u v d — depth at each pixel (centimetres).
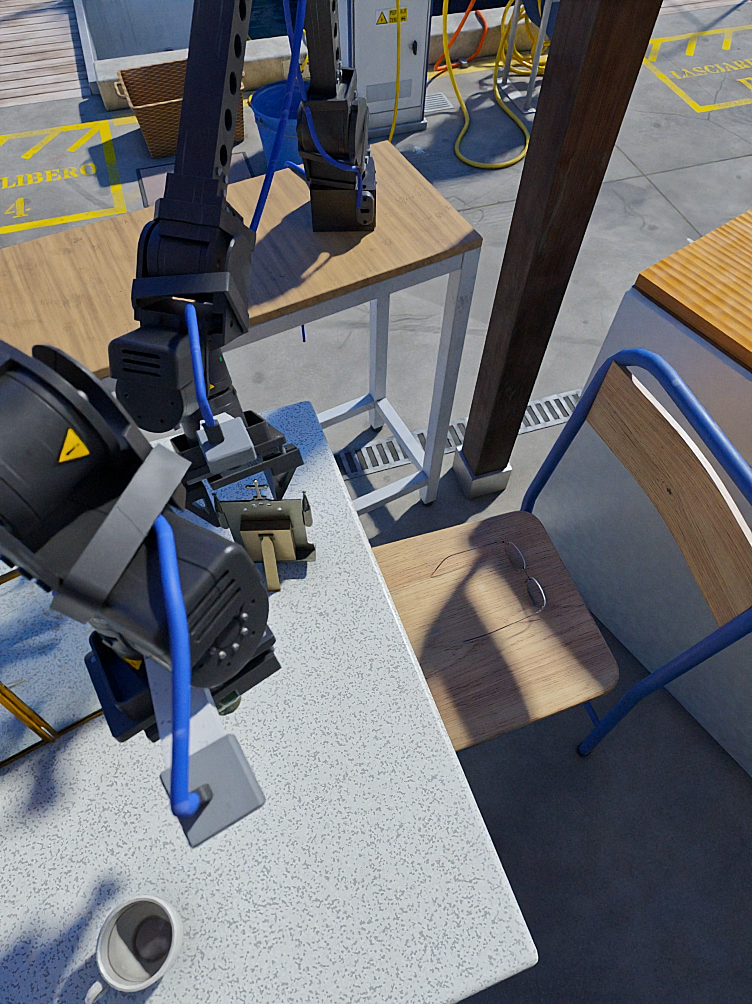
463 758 131.0
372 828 57.8
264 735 61.9
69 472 26.6
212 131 48.8
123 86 231.4
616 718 102.4
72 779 59.5
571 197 95.4
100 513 28.5
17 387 25.4
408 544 105.5
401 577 102.3
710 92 275.7
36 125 253.5
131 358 47.0
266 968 52.3
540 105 89.9
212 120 48.7
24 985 51.4
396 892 55.2
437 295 204.8
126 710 35.5
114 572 26.7
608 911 117.4
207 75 48.3
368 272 92.3
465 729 90.0
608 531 126.6
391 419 160.1
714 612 76.3
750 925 116.6
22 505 25.2
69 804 58.4
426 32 228.4
